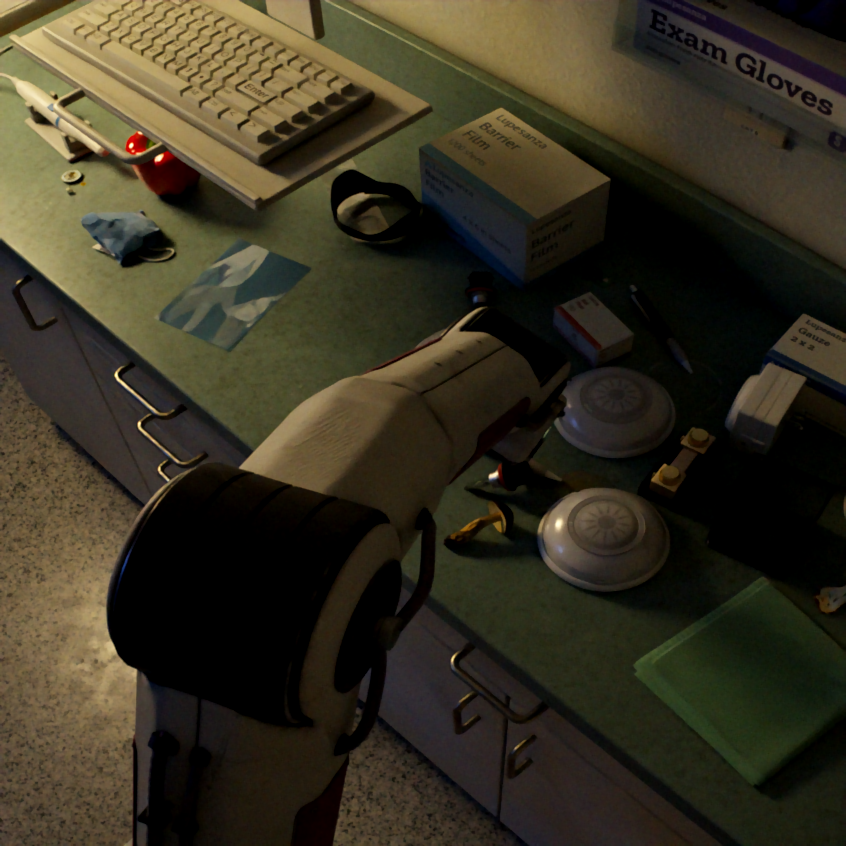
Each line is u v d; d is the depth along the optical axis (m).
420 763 1.849
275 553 0.445
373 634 0.471
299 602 0.435
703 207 1.248
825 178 1.117
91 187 1.441
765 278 1.252
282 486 0.481
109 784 1.845
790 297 1.242
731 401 1.206
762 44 0.885
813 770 0.971
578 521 1.091
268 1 1.242
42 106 1.475
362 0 1.472
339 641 0.448
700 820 0.968
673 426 1.184
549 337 1.266
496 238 1.279
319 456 0.509
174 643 0.450
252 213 1.399
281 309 1.306
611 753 1.018
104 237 1.353
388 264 1.340
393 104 1.159
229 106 1.144
